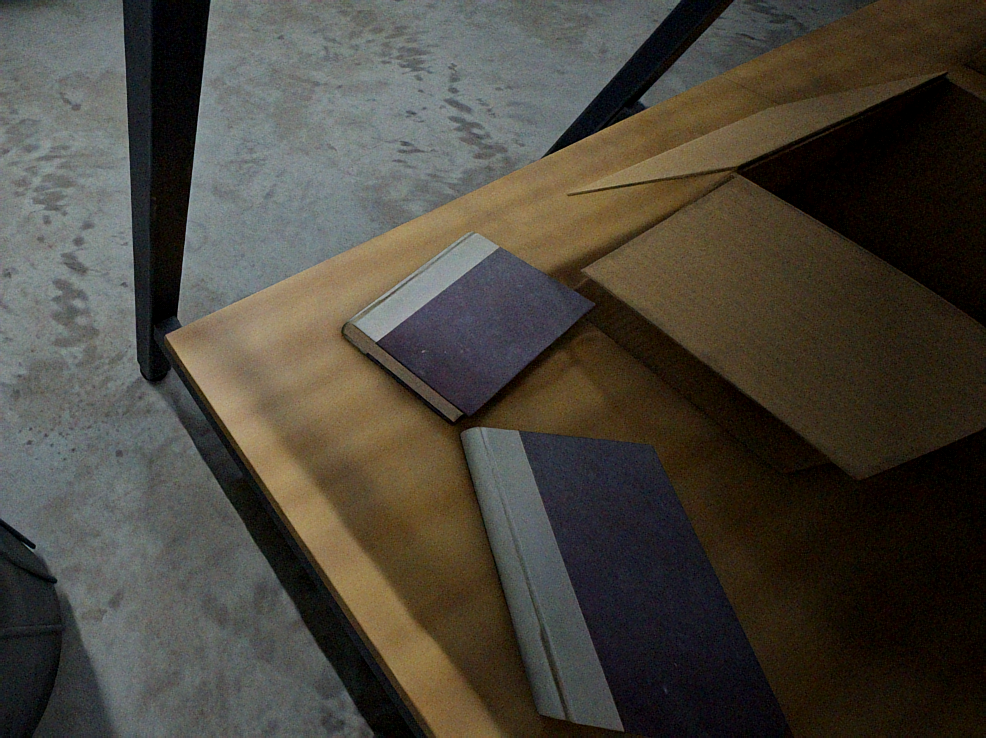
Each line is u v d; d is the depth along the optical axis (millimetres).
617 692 319
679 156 465
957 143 451
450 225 564
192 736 454
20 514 549
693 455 427
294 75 1017
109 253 760
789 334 349
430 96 982
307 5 1153
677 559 361
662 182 601
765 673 350
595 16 1125
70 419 610
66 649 484
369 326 459
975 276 469
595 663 327
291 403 442
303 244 779
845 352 336
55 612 459
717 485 415
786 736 312
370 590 364
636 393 456
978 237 459
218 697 468
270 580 520
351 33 1096
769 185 480
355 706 469
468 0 1163
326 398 446
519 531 366
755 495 412
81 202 817
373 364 466
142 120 314
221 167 871
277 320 491
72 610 501
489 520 380
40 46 1045
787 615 368
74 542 534
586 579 351
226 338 479
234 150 896
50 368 649
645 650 331
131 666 478
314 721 462
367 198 835
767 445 420
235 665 481
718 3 600
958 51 751
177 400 628
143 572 520
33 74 995
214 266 751
